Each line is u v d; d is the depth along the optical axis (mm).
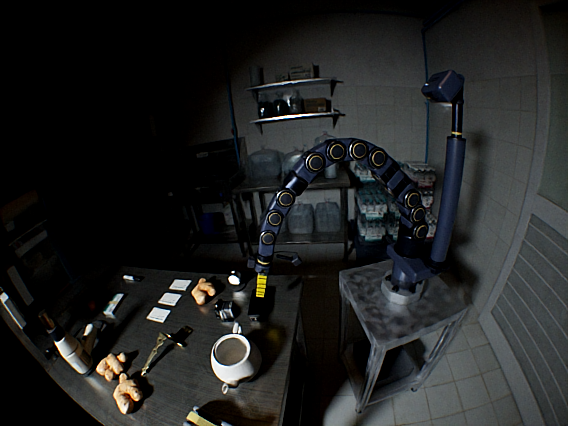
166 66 2034
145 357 489
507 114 900
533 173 742
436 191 2135
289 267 2173
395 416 844
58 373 340
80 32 964
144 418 322
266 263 596
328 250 2376
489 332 1079
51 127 2309
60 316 570
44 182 2344
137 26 1451
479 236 1380
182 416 351
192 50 1946
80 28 908
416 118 2089
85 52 1354
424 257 634
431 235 2011
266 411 382
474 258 1443
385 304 727
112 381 391
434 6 1253
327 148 488
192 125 2373
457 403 796
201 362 497
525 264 835
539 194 723
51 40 745
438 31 1375
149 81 2121
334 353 1286
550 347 531
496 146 1080
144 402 362
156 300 719
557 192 612
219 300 666
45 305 600
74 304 653
